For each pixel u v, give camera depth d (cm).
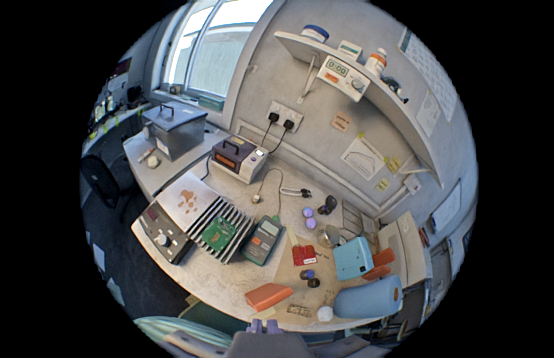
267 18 18.4
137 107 47.2
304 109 45.3
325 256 34.9
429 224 45.1
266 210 39.0
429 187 35.5
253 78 42.0
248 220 28.7
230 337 9.2
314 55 20.8
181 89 59.9
